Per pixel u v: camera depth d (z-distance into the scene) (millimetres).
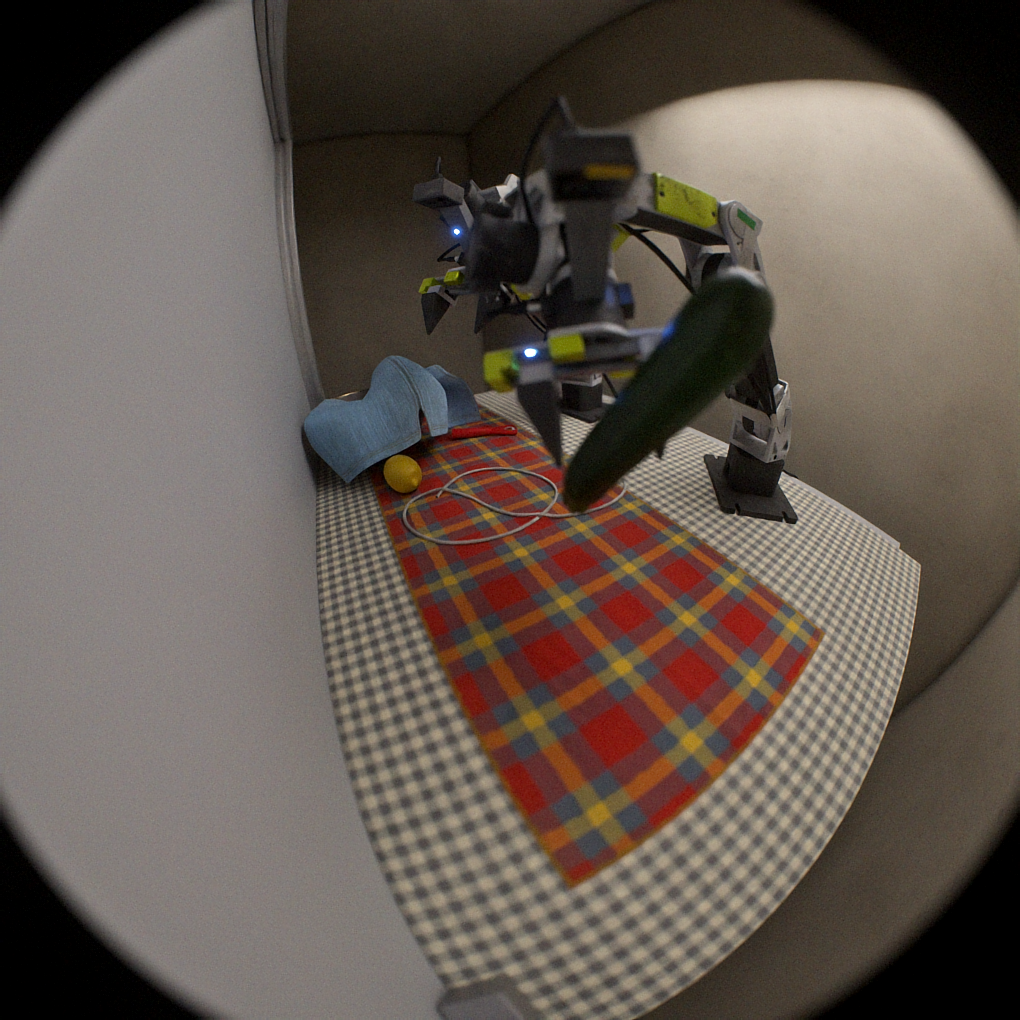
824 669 197
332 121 732
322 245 1253
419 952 70
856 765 115
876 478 448
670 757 178
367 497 500
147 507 83
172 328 108
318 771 140
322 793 128
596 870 120
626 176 96
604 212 134
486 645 276
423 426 750
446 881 119
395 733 209
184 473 119
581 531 398
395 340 1739
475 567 358
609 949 71
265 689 135
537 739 204
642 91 410
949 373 211
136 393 79
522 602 314
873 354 369
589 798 163
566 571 344
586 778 176
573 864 126
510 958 72
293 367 558
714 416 836
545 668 254
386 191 1229
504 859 133
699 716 199
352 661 263
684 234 237
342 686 241
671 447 587
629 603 301
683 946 59
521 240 189
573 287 198
